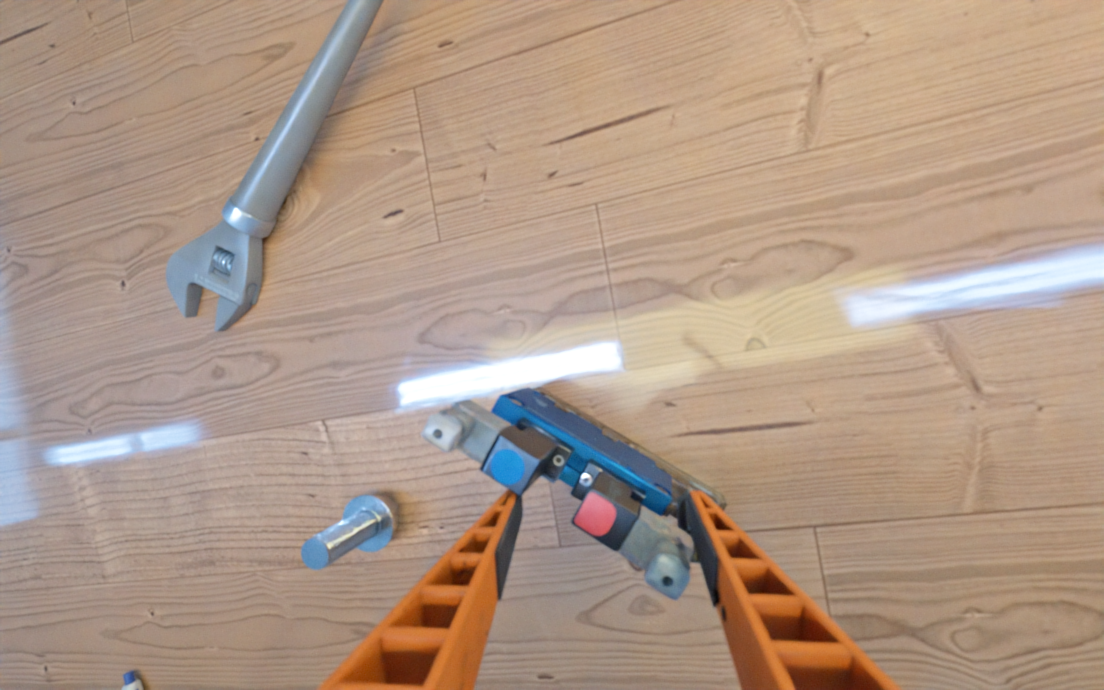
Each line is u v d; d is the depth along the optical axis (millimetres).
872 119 216
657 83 237
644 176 240
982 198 208
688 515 164
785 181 225
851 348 221
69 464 336
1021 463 207
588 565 253
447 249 265
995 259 207
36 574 346
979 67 206
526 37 251
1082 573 204
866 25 216
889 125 215
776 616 107
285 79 286
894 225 216
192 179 304
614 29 241
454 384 267
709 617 239
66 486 337
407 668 100
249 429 300
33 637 349
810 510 227
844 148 219
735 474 234
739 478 234
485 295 261
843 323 221
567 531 255
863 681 88
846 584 225
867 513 222
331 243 282
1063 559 205
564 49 247
